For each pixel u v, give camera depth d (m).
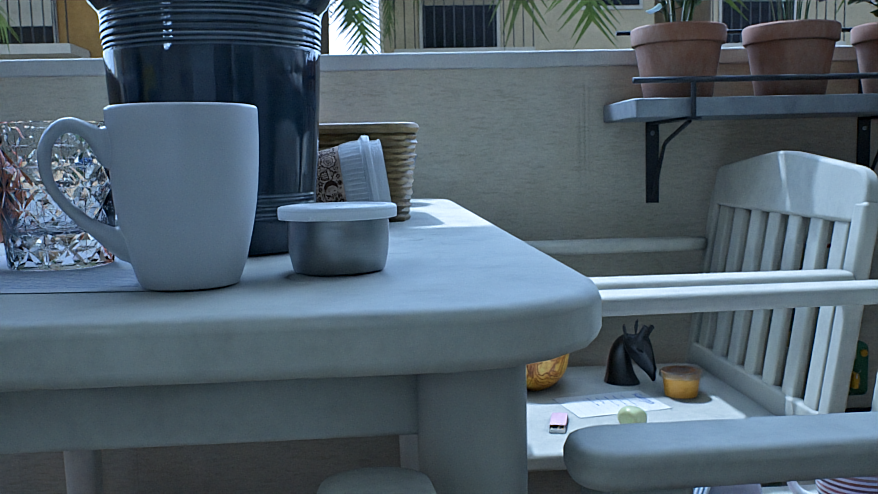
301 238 0.515
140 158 0.448
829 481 0.797
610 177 1.592
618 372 1.399
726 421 0.489
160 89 0.601
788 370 1.204
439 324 0.396
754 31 1.447
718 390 1.353
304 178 0.659
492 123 1.566
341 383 0.471
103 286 0.495
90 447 0.465
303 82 0.646
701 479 0.444
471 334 0.398
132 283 0.505
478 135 1.567
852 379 1.531
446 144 1.564
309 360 0.393
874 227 1.062
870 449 0.453
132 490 1.585
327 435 0.474
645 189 1.599
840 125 1.614
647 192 1.594
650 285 1.032
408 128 0.929
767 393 1.250
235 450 1.592
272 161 0.629
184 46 0.595
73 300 0.451
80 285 0.502
